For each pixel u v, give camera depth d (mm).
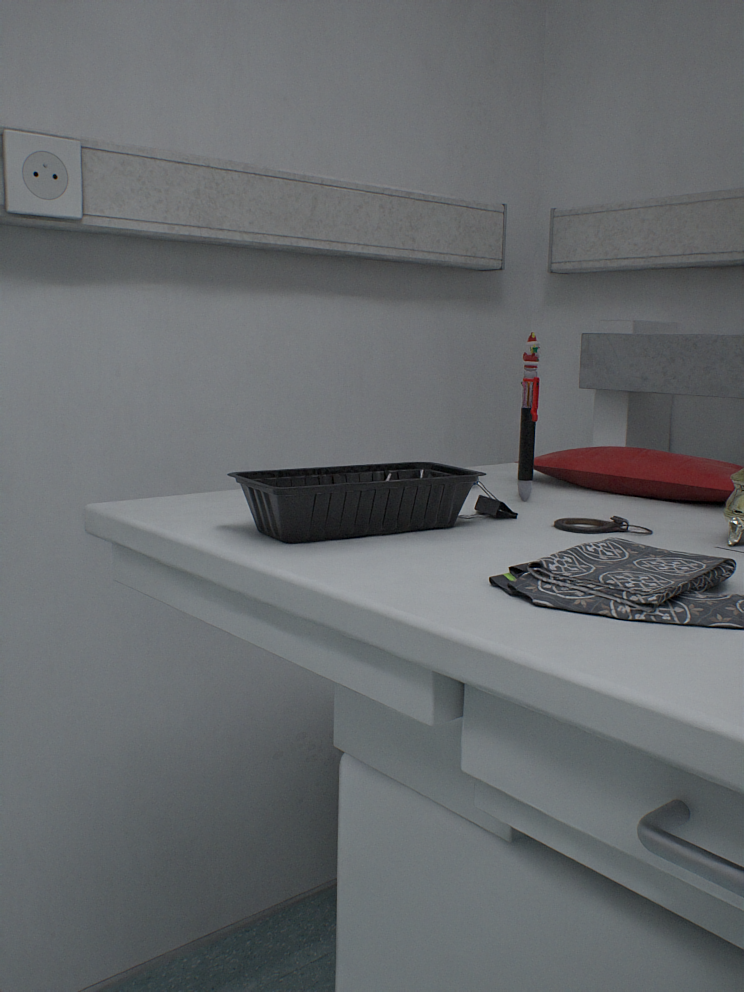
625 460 1036
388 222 1350
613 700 456
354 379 1410
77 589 1170
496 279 1578
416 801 730
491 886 672
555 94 1570
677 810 470
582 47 1523
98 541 1179
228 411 1276
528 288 1632
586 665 484
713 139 1366
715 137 1363
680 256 1369
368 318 1412
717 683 463
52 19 1061
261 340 1295
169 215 1132
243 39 1218
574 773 529
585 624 556
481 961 687
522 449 973
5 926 1167
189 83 1177
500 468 1245
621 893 600
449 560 711
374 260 1405
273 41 1246
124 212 1095
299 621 687
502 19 1508
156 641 1251
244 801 1381
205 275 1227
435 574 667
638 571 616
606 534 823
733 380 1203
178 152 1132
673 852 436
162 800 1290
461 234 1446
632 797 501
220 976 1391
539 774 549
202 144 1200
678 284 1427
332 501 755
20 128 1009
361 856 787
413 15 1391
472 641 527
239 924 1400
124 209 1095
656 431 1428
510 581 637
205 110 1196
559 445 1624
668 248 1382
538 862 642
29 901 1183
